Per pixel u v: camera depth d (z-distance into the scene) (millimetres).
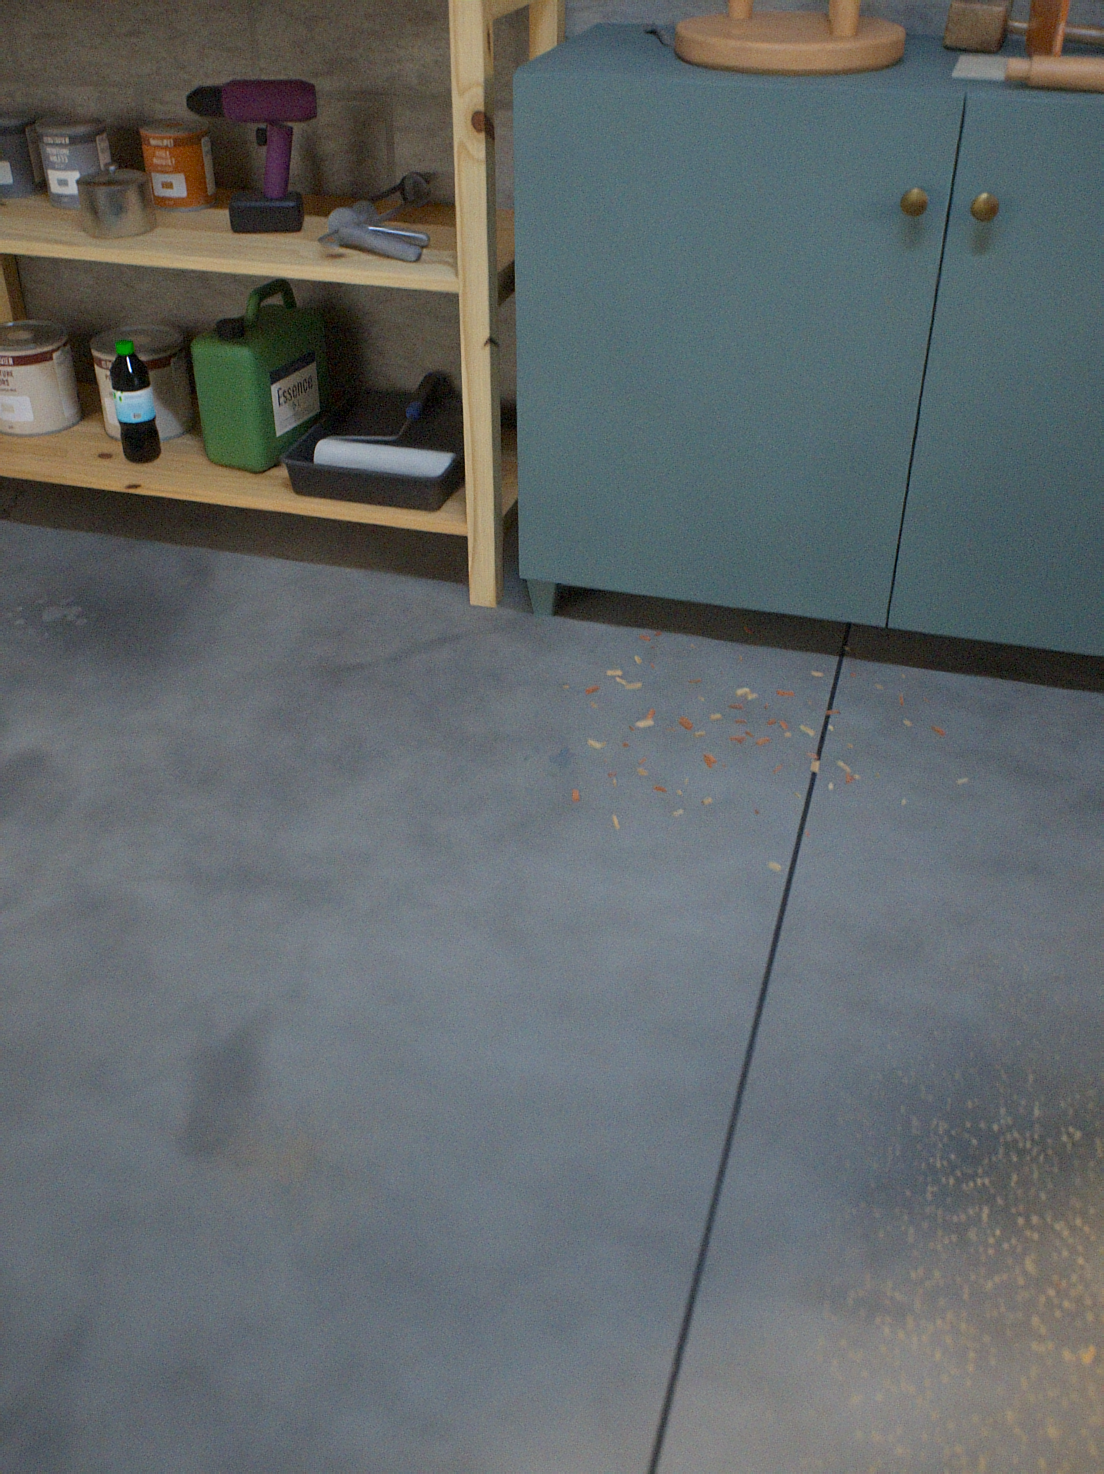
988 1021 1546
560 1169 1383
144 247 2165
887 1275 1285
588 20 2170
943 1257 1301
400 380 2584
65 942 1651
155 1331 1240
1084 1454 1149
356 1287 1276
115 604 2320
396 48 2271
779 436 1977
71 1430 1166
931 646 2206
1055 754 1964
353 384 2613
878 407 1917
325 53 2306
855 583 2065
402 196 2361
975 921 1680
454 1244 1313
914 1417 1175
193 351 2317
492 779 1917
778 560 2079
